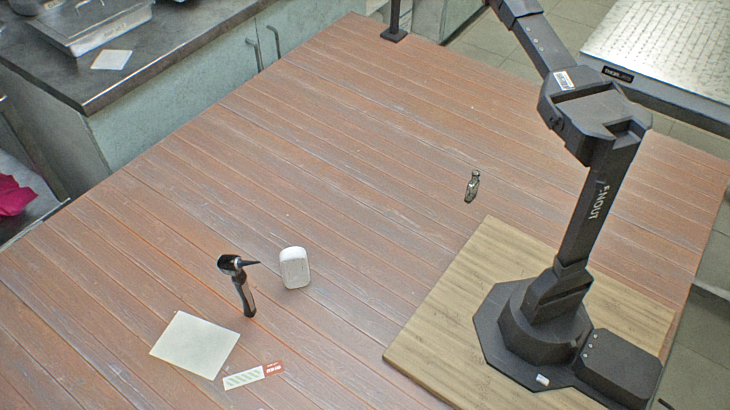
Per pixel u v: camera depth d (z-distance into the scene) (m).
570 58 0.663
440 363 0.869
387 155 1.213
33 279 0.981
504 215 1.101
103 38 1.297
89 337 0.907
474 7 2.903
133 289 0.971
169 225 1.070
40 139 1.549
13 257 1.013
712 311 1.864
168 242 1.043
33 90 1.293
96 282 0.980
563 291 0.776
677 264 1.027
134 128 1.335
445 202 1.122
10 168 1.552
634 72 1.462
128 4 1.343
